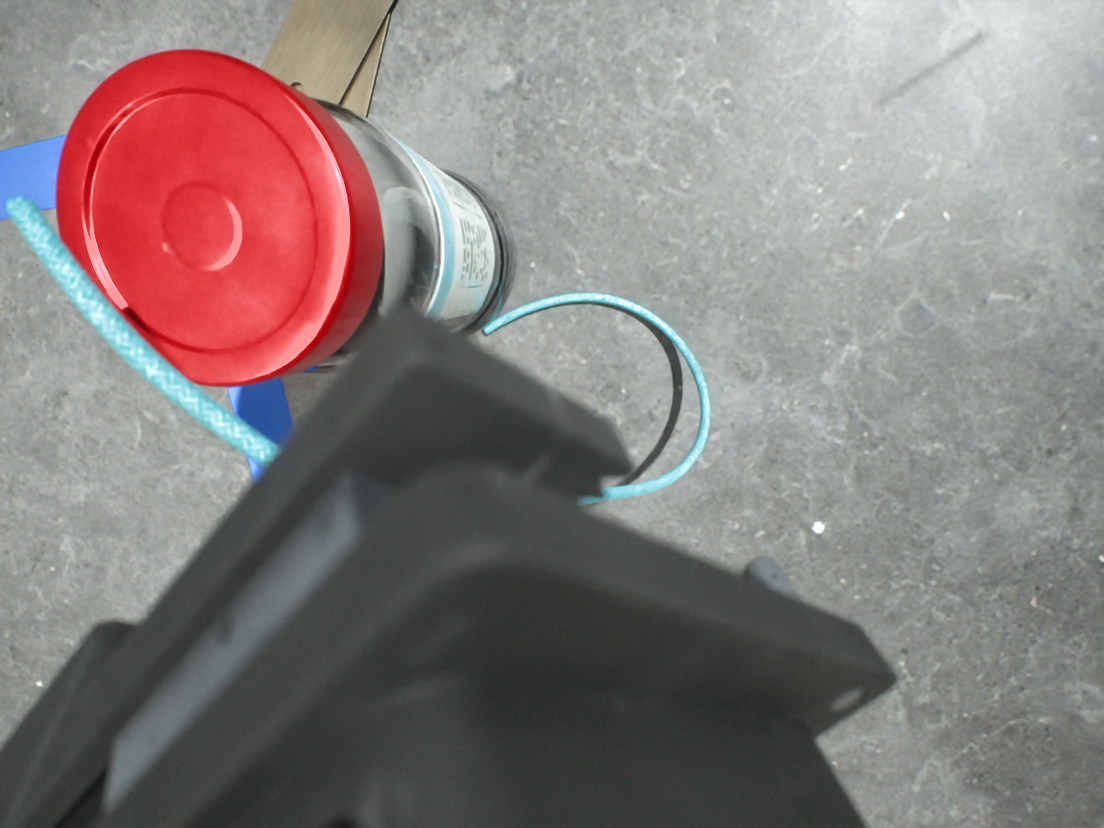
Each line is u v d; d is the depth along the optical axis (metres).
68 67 0.287
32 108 0.294
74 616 0.352
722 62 0.254
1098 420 0.264
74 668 0.071
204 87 0.127
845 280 0.265
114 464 0.328
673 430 0.287
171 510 0.329
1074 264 0.253
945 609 0.289
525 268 0.280
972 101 0.246
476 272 0.222
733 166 0.261
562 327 0.284
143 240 0.136
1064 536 0.276
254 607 0.051
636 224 0.271
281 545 0.051
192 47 0.279
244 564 0.051
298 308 0.134
